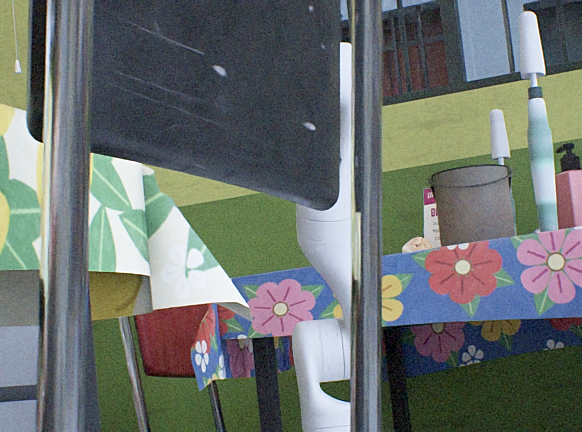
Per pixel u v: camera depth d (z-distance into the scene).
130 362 2.828
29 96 0.716
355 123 1.022
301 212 2.088
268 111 0.888
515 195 3.266
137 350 3.586
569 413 3.170
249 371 2.641
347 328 2.163
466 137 3.324
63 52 0.682
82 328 0.675
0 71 3.824
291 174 0.918
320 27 0.977
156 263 1.356
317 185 0.963
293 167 0.921
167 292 1.349
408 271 2.406
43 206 0.679
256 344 2.541
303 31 0.945
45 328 0.671
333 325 2.176
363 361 1.002
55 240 0.673
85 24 0.688
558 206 2.587
